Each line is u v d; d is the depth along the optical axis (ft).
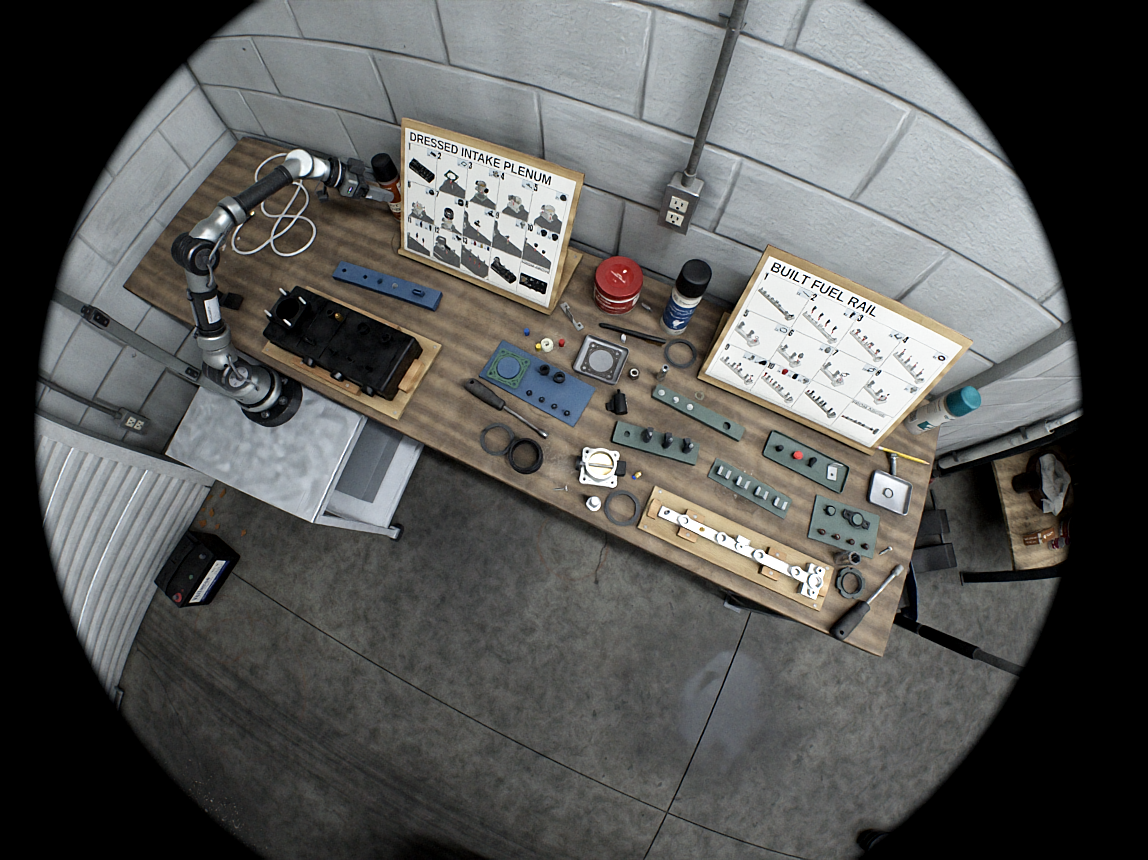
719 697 5.410
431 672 5.538
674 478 3.295
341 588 5.833
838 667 5.466
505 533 6.018
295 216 3.979
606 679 5.499
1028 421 4.213
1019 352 2.606
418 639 5.652
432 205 3.457
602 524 3.208
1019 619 5.503
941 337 2.616
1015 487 5.040
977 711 5.171
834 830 4.855
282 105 3.772
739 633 5.624
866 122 1.961
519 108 2.857
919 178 2.060
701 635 5.628
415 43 2.667
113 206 3.639
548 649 5.608
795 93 2.014
